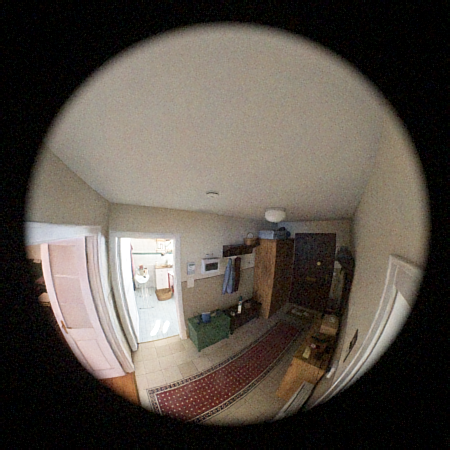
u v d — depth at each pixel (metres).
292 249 2.966
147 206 1.485
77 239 0.624
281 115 0.225
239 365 1.120
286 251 2.731
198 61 0.100
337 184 0.555
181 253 1.777
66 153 0.204
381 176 0.226
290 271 2.921
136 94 0.140
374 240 0.374
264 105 0.204
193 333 1.485
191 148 0.391
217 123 0.276
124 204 1.284
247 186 0.782
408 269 0.074
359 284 0.581
